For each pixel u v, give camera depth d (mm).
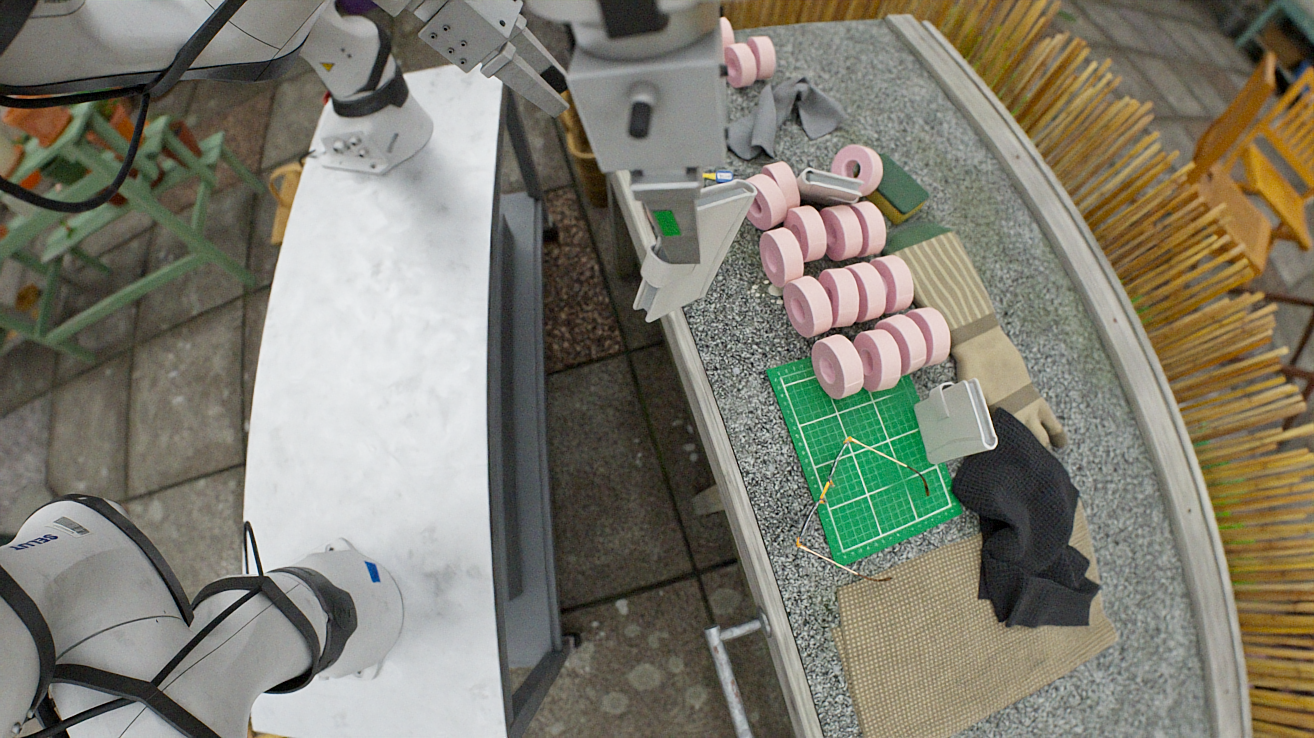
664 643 1085
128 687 171
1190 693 390
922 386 543
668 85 171
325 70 541
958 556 481
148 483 1192
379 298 656
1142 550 461
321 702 491
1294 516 360
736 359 562
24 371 1327
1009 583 446
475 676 508
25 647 117
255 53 245
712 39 163
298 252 686
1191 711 381
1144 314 605
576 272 1375
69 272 1340
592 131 199
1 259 754
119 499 1174
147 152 915
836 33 736
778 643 469
